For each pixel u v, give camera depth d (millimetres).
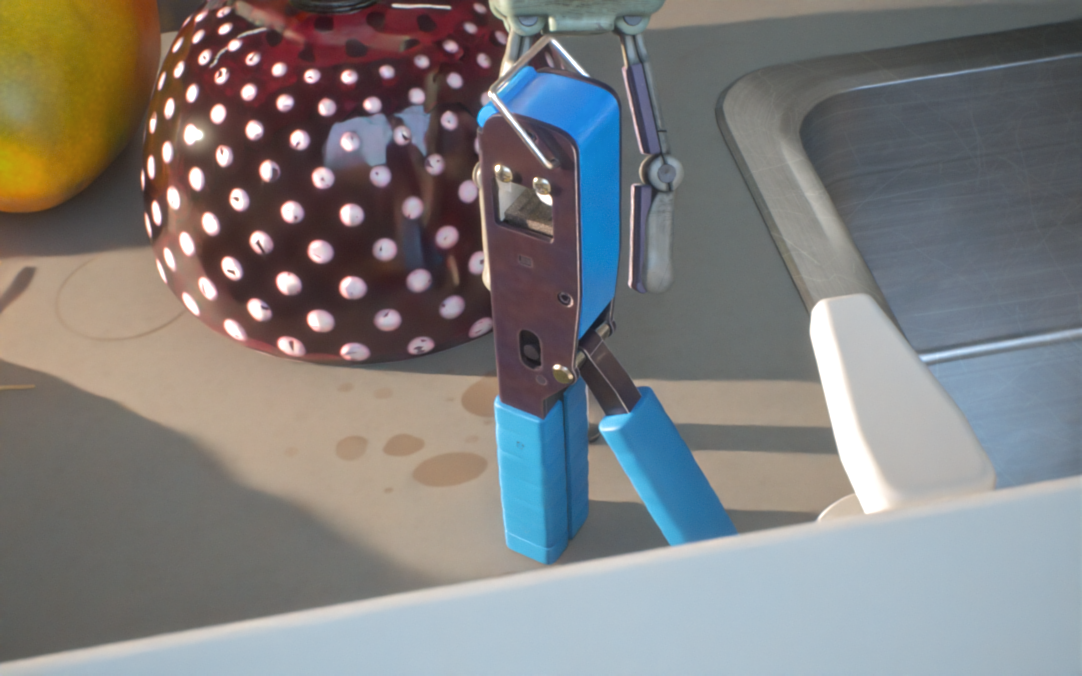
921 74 663
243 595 476
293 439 525
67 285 596
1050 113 686
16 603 479
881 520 141
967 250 730
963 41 680
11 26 562
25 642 467
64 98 570
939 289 743
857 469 255
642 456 420
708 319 558
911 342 762
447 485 505
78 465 522
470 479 506
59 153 573
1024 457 715
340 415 533
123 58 597
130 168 653
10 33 561
